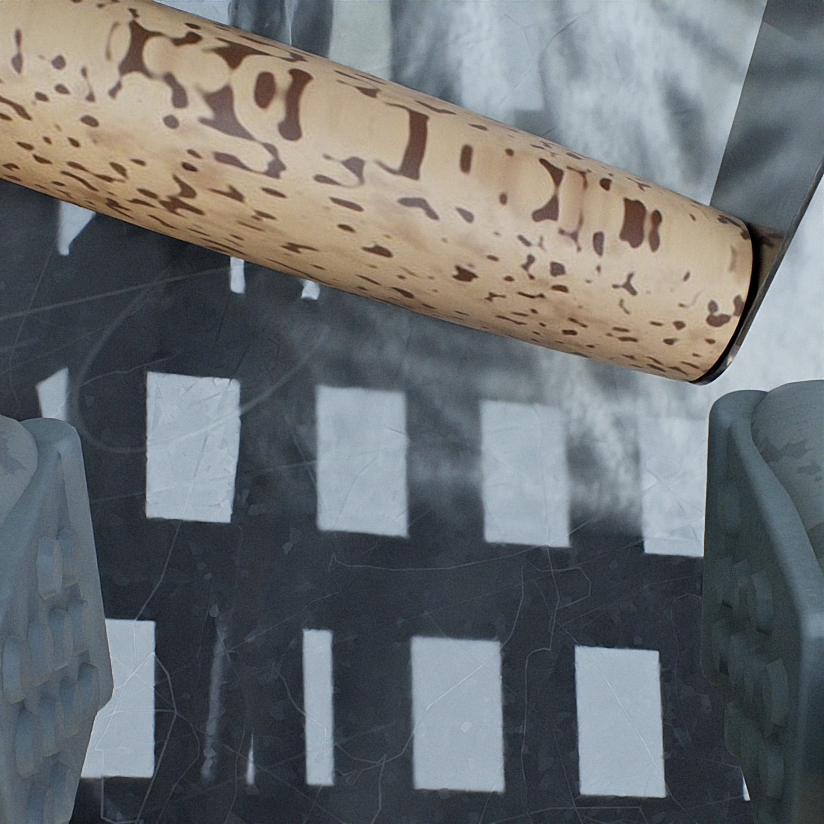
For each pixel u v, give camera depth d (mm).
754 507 95
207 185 226
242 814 264
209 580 259
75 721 100
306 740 265
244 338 256
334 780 267
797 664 87
